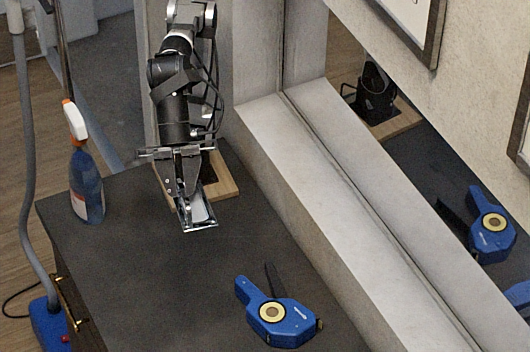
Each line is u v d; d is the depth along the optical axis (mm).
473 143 1620
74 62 4196
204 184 2504
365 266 2206
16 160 3839
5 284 3471
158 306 2295
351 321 2281
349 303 2259
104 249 2397
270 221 2459
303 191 2342
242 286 2278
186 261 2378
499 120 1537
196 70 2076
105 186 2523
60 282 2674
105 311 2284
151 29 2902
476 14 1505
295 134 2459
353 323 2274
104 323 2263
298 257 2390
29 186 2879
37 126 3956
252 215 2470
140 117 3997
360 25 1824
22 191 3740
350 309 2265
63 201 2490
